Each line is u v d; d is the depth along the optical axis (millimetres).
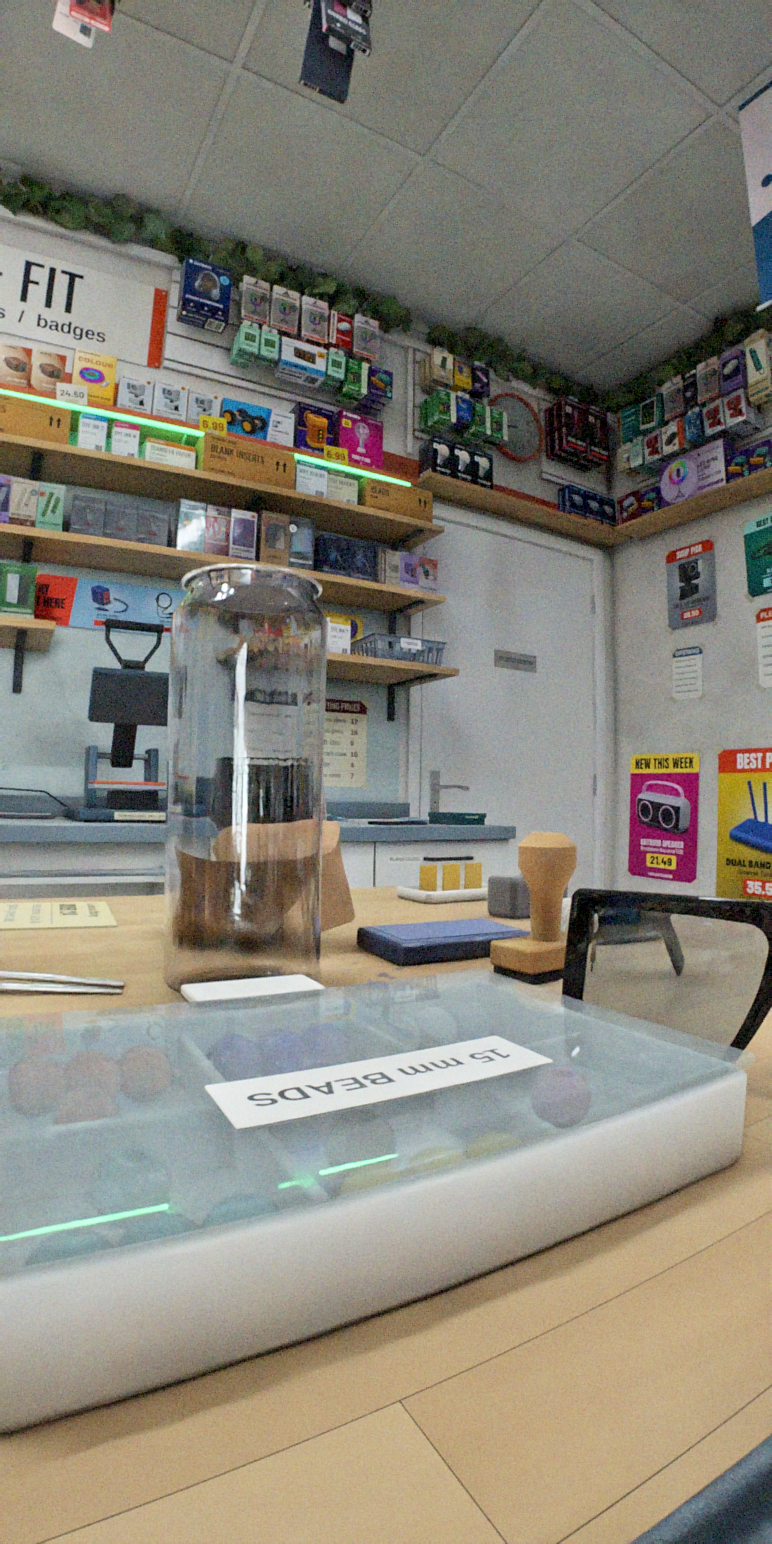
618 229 2129
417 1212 104
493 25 1482
